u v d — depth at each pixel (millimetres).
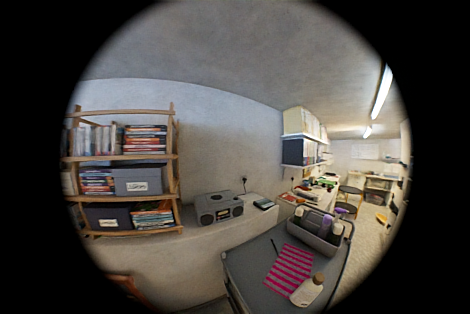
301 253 380
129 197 260
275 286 236
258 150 998
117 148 249
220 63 460
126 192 260
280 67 463
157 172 322
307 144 972
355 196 1828
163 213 337
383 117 565
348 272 423
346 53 219
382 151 1392
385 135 1071
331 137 2396
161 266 286
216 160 784
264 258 395
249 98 897
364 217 1121
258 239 542
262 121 1006
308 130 1002
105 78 287
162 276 279
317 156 1233
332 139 2696
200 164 722
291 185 1400
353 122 1016
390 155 1178
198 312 320
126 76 365
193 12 157
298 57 359
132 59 273
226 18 199
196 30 238
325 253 320
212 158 767
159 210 327
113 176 232
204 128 718
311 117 1068
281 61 414
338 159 2709
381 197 1271
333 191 1135
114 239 216
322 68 380
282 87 668
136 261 227
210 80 617
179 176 648
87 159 165
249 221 539
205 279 405
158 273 271
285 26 210
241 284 262
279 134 1162
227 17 195
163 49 292
